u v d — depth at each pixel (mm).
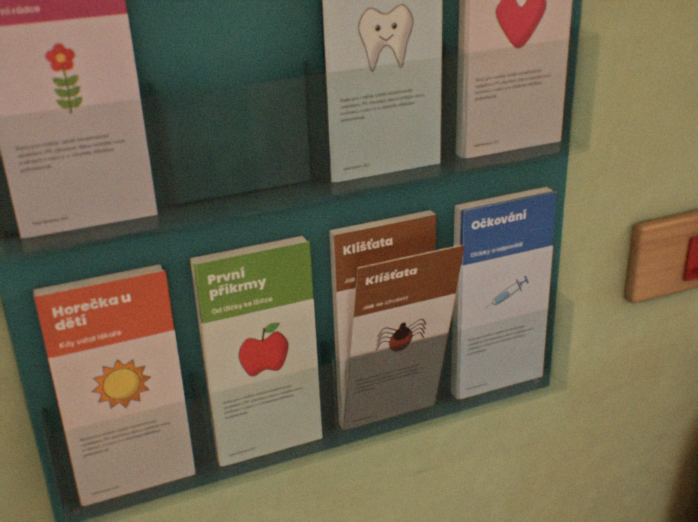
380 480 924
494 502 1007
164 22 639
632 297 934
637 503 1111
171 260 719
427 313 783
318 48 692
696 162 908
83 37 607
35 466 759
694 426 1090
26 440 746
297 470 874
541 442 995
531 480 1016
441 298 777
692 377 1049
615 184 878
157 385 746
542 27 745
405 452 921
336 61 687
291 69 690
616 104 837
